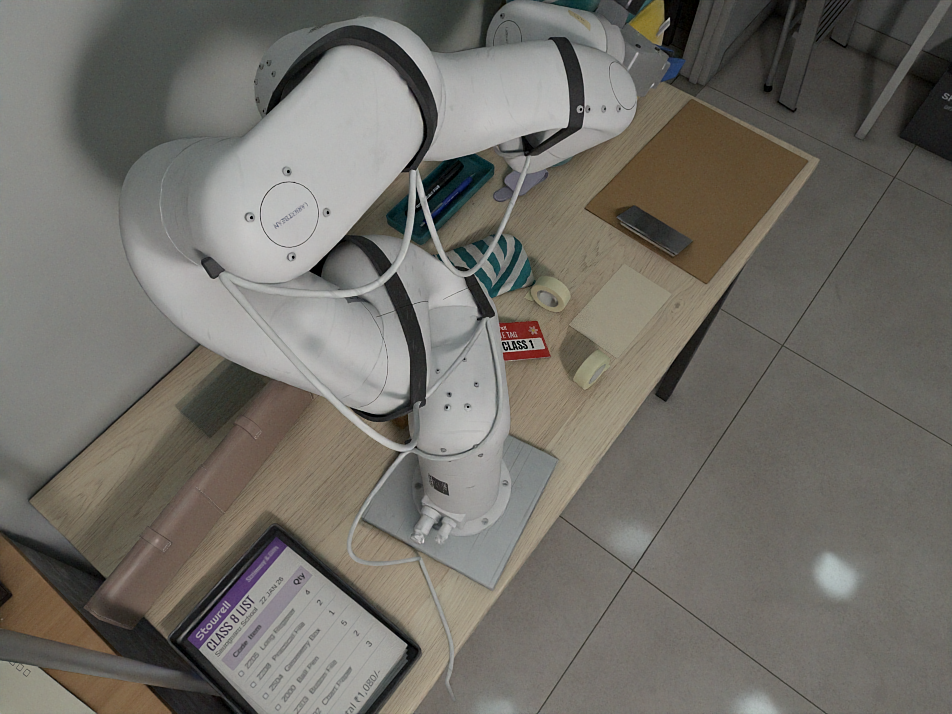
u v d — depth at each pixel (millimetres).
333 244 442
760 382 2003
